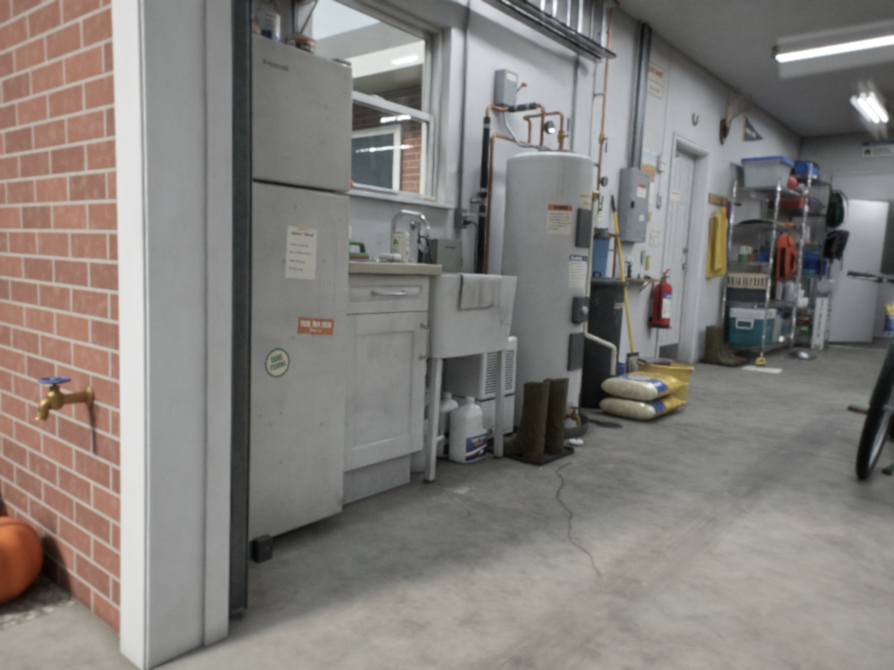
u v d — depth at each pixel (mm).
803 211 7641
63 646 1551
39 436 1850
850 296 9045
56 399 1563
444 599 1814
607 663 1559
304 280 2058
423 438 2867
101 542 1634
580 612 1779
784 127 8344
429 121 3490
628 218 5051
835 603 1903
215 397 1510
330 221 2114
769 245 8279
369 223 3130
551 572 2000
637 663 1565
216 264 1478
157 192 1374
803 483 2975
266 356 1979
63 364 1720
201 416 1502
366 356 2402
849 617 1831
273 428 2026
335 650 1563
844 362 7275
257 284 1930
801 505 2690
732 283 7449
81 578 1720
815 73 6189
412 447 2648
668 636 1686
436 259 3404
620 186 5065
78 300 1640
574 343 3567
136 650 1480
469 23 3500
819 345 8412
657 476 2974
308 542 2139
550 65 4176
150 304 1386
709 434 3792
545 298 3495
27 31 1725
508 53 3829
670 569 2058
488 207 3695
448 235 3584
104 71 1478
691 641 1669
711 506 2627
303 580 1889
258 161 1892
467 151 3635
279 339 2009
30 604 1726
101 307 1563
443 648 1588
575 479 2880
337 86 2082
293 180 1990
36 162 1748
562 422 3220
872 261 9071
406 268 2443
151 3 1330
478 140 3699
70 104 1597
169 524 1470
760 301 6944
